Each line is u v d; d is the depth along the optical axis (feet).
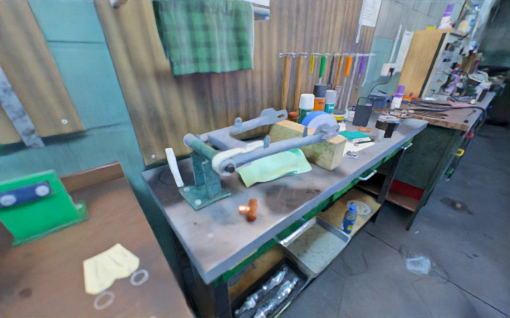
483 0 9.422
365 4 3.560
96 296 1.035
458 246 4.696
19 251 1.265
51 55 1.426
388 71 5.065
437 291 3.795
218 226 1.505
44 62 1.416
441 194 6.455
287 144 1.781
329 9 3.033
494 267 4.236
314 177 2.117
